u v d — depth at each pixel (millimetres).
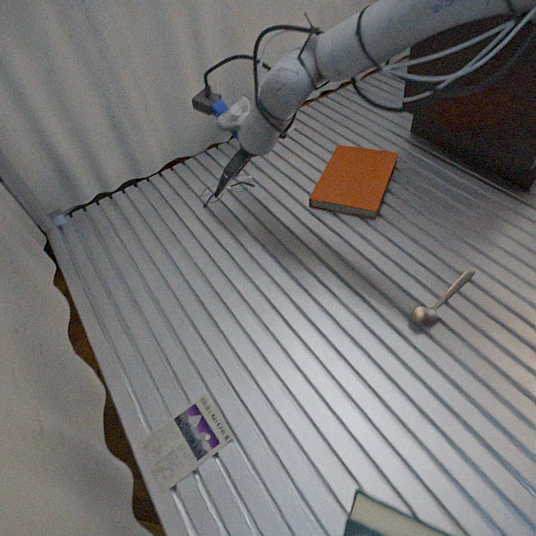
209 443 596
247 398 634
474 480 524
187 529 529
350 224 856
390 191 912
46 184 944
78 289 832
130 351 718
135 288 814
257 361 674
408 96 935
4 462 325
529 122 730
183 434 609
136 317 766
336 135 1080
